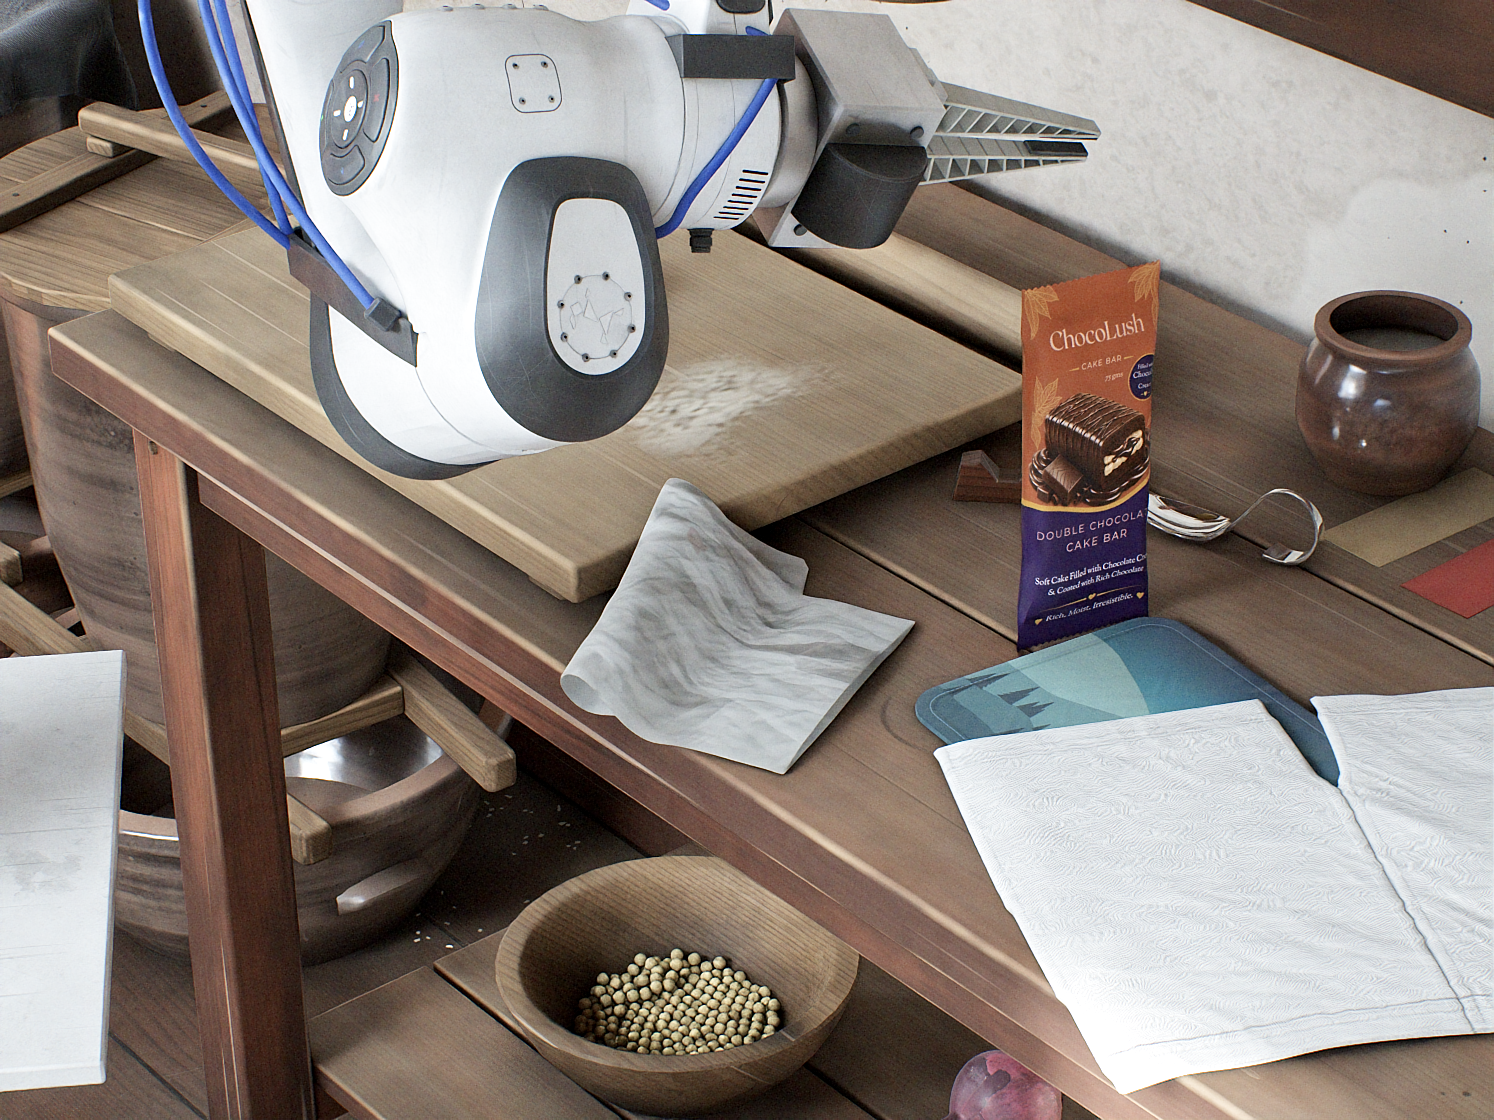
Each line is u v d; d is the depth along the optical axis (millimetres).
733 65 1509
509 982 2405
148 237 2647
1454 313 1996
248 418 2101
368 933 2896
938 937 1673
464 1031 2493
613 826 3046
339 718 2834
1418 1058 1572
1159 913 1654
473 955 2568
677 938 2518
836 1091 2431
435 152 1449
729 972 2494
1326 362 1980
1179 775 1751
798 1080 2441
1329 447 1987
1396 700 1809
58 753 1757
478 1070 2455
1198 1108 1562
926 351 2081
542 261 1448
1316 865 1684
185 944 2848
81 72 3034
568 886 2499
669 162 1504
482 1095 2432
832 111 1539
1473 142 2070
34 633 2937
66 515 2720
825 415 2015
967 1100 2329
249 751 2315
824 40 1562
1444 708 1805
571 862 3018
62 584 3169
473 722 2812
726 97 1512
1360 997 1597
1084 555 1847
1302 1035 1575
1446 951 1625
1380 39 2079
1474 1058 1571
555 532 1907
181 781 2339
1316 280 2206
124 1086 2769
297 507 2027
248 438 2080
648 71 1499
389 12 1544
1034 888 1676
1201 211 2265
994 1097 2319
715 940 2515
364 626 2800
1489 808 1726
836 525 1983
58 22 2985
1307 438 2002
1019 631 1862
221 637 2265
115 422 2637
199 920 2389
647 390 1489
